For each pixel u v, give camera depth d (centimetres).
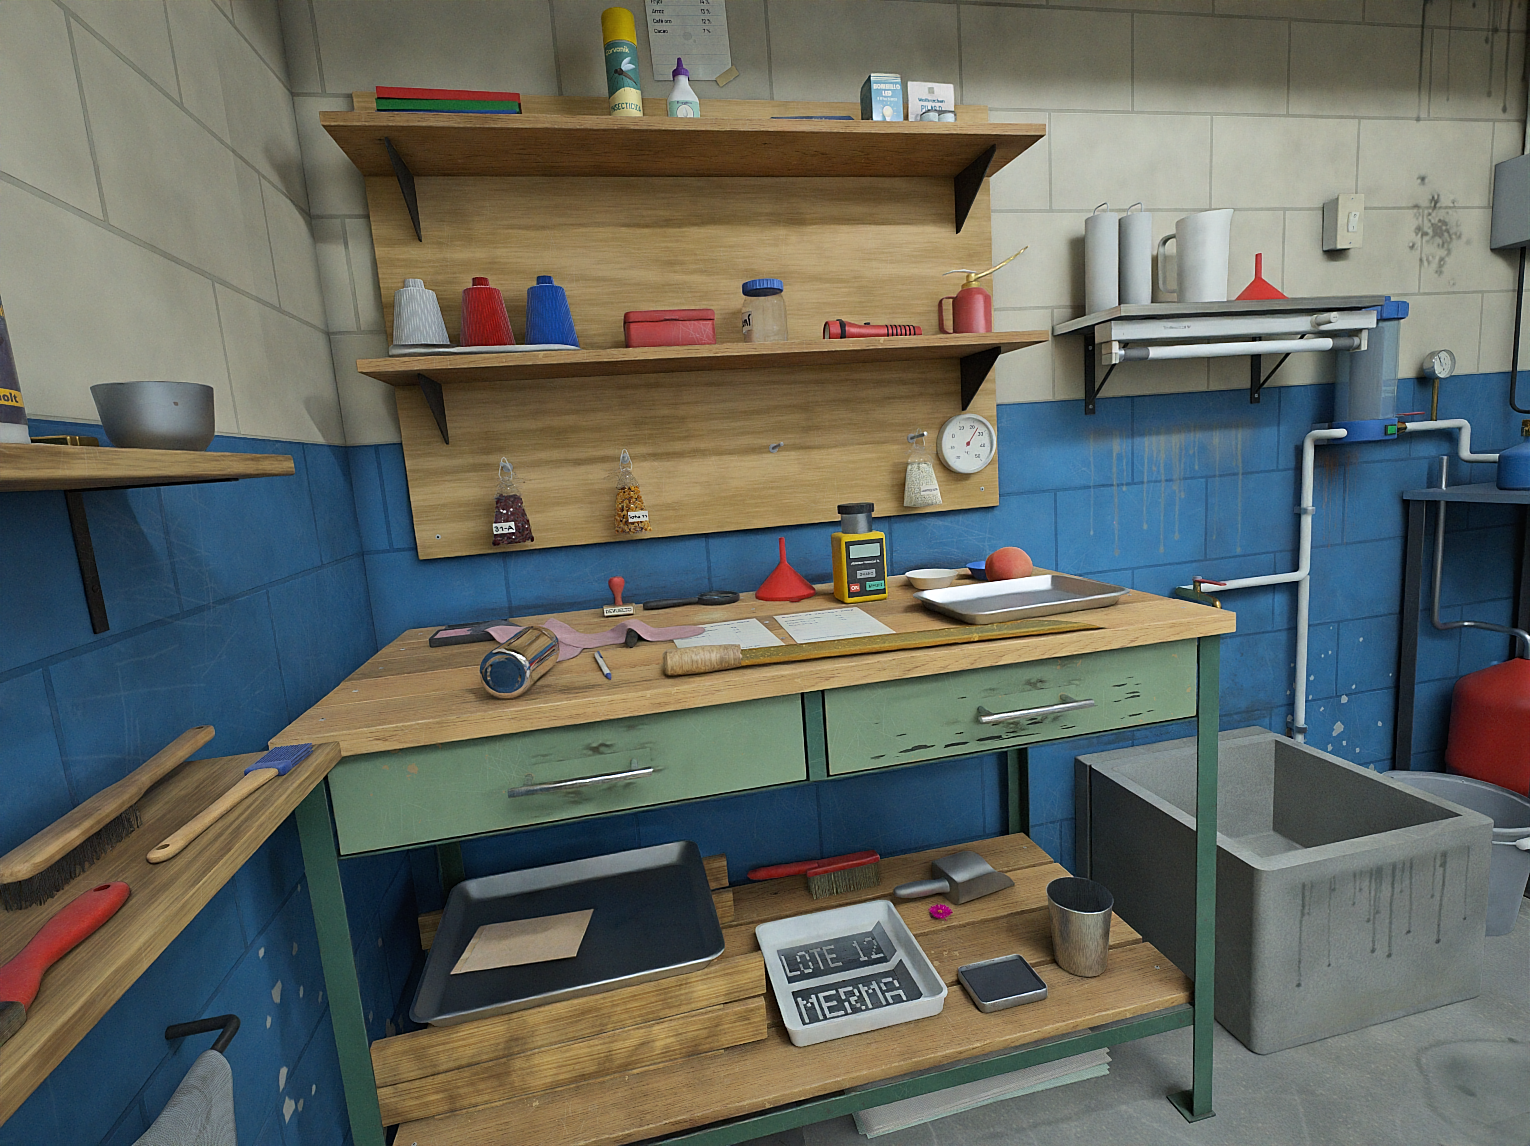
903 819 168.0
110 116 75.6
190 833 56.5
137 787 59.8
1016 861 157.9
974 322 141.1
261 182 110.0
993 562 133.7
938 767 168.2
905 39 145.9
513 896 133.9
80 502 65.2
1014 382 160.0
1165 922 149.9
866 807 165.7
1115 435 166.6
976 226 151.8
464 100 114.4
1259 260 155.6
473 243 132.8
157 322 80.1
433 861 147.3
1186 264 150.7
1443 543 184.9
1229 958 134.1
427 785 87.6
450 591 141.4
